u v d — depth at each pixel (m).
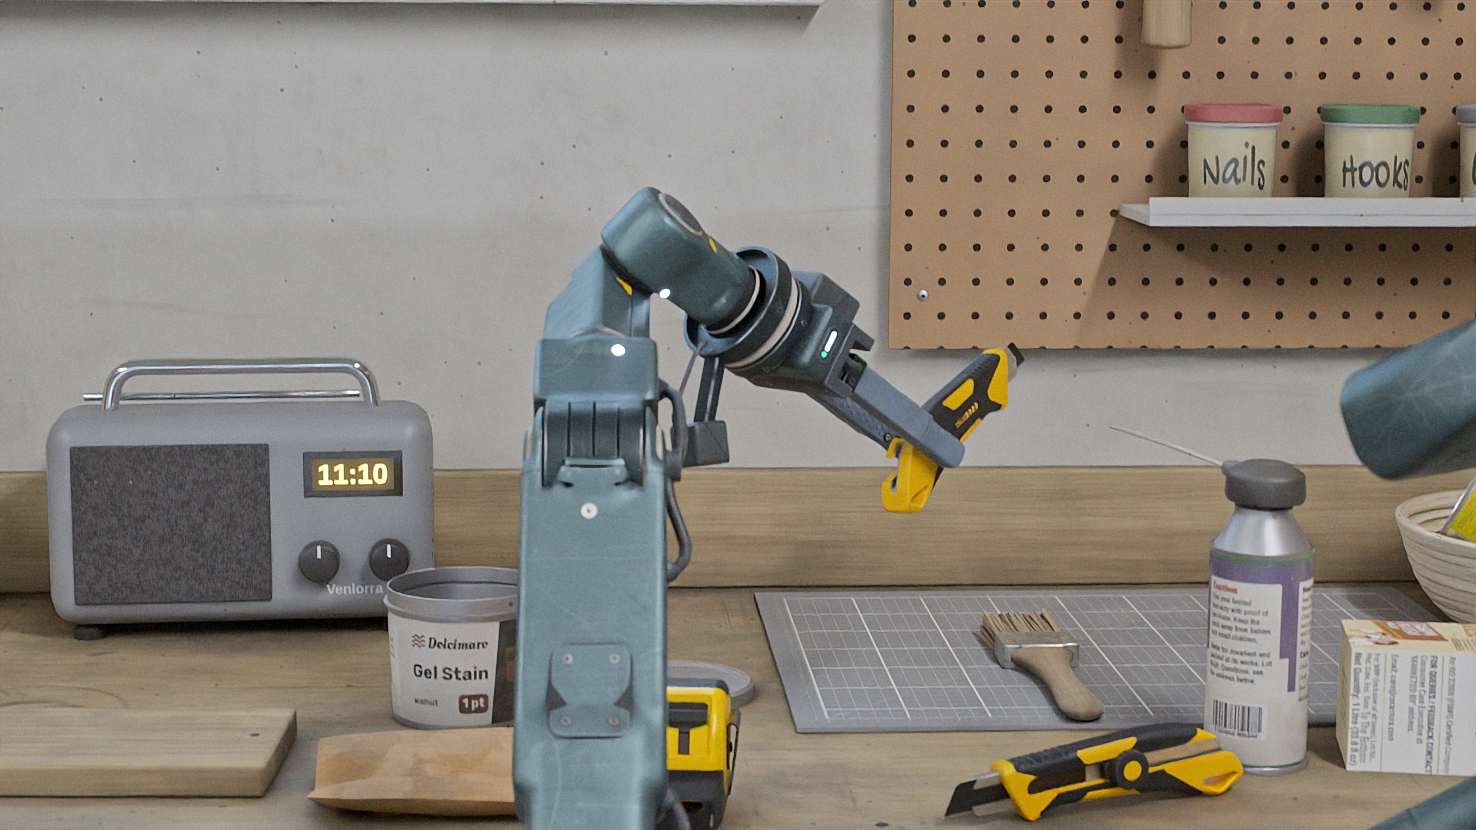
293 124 1.886
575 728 1.117
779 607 1.860
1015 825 1.381
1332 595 1.910
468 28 1.883
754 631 1.804
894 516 1.936
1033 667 1.662
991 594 1.906
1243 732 1.472
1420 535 1.770
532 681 1.135
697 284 1.381
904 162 1.896
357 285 1.907
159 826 1.370
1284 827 1.381
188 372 1.772
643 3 1.856
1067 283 1.918
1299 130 1.911
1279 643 1.462
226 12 1.871
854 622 1.817
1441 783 1.461
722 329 1.403
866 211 1.923
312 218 1.897
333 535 1.764
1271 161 1.844
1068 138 1.901
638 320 1.325
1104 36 1.891
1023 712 1.589
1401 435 1.011
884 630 1.794
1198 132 1.842
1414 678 1.471
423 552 1.779
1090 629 1.801
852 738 1.543
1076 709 1.563
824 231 1.923
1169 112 1.903
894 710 1.591
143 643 1.759
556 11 1.886
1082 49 1.892
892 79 1.887
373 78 1.885
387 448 1.760
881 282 1.932
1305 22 1.899
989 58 1.888
